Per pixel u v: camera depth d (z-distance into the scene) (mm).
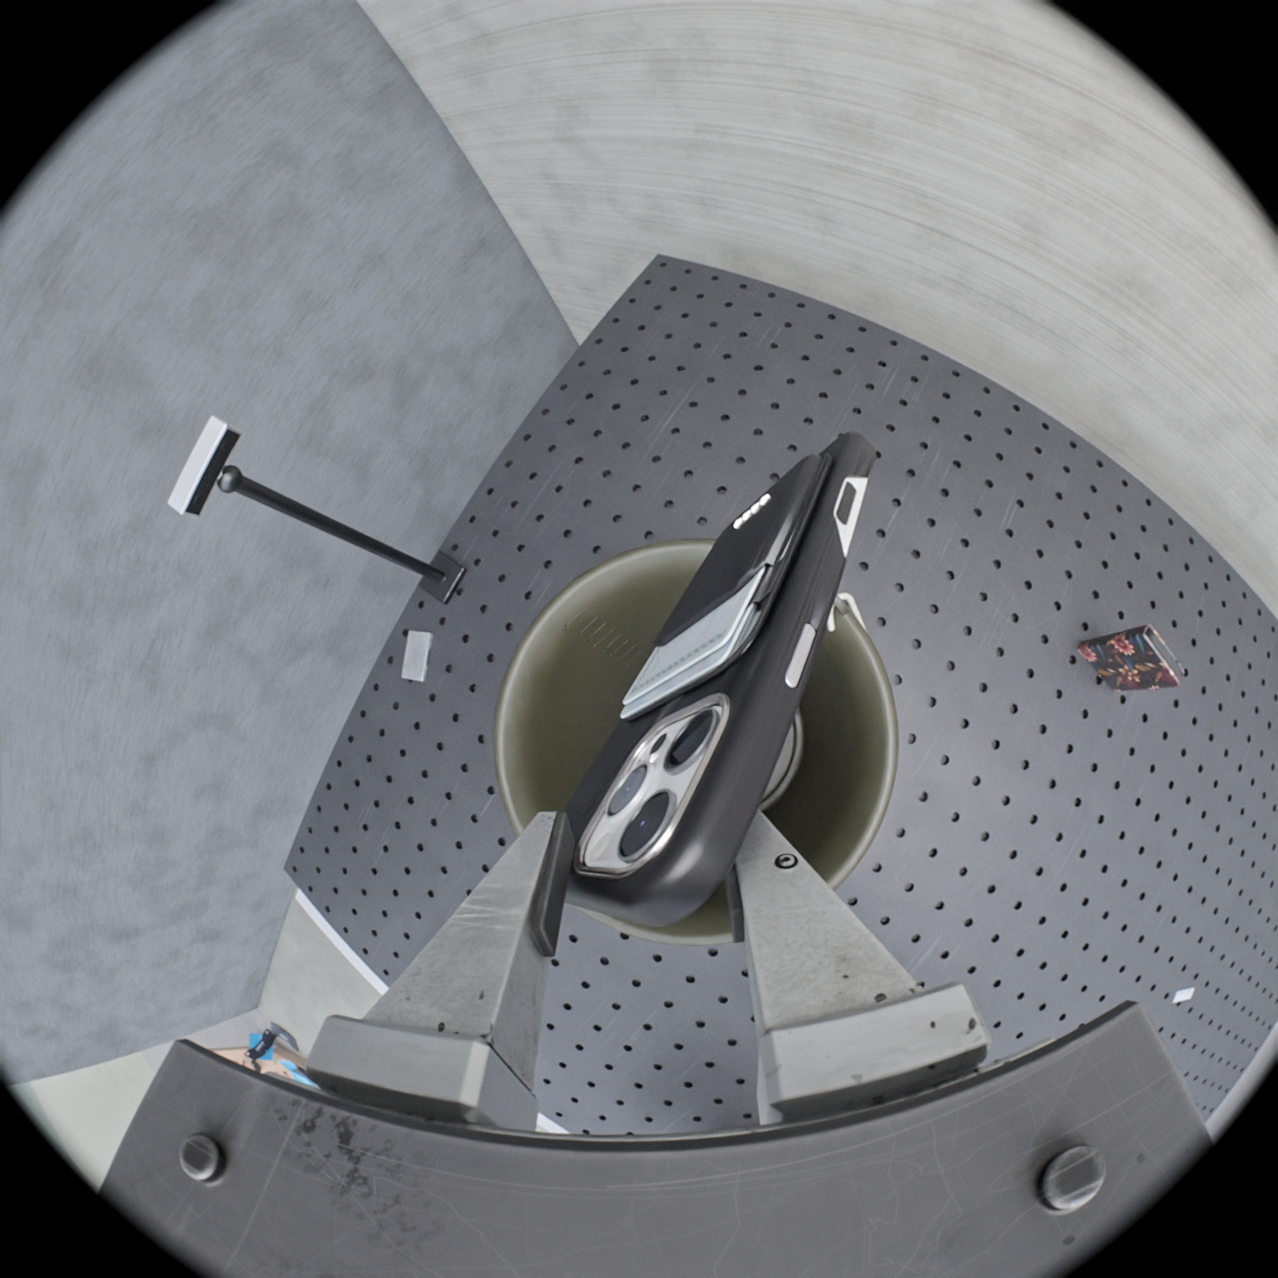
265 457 912
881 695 352
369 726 742
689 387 688
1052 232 394
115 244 359
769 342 668
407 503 1378
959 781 525
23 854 556
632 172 735
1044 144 276
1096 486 514
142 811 925
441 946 71
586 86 536
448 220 920
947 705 543
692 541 406
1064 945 442
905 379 609
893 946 512
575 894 98
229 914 1361
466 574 733
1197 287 266
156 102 217
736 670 105
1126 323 423
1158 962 377
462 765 693
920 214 526
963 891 500
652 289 736
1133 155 189
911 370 608
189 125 309
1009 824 498
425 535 1513
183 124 298
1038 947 454
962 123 328
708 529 650
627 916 84
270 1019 1658
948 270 597
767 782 85
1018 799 500
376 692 747
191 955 1212
